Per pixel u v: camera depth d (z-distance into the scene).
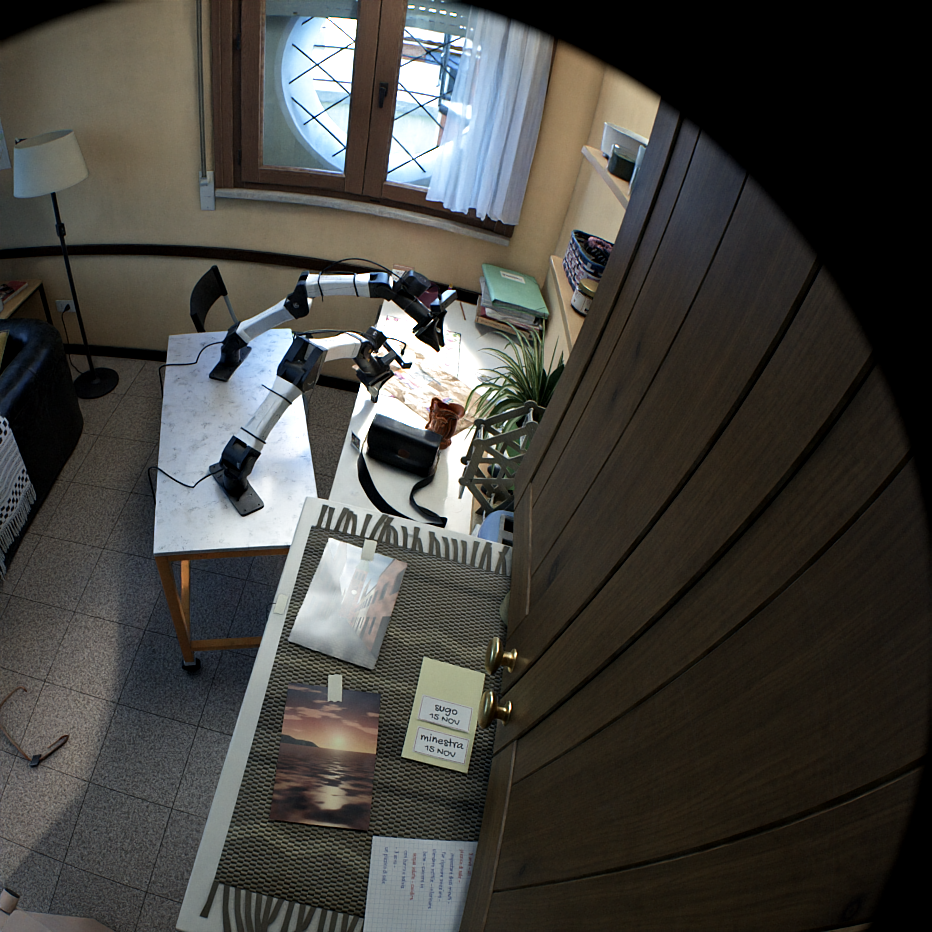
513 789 0.471
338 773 0.611
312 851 0.576
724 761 0.197
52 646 2.249
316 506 0.767
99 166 1.921
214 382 1.808
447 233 1.958
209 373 1.815
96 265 2.468
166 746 2.091
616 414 0.393
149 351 2.950
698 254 0.241
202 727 2.126
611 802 0.295
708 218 0.218
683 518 0.272
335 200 1.926
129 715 2.137
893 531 0.107
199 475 1.629
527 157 1.356
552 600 0.485
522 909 0.367
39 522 2.512
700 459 0.258
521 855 0.406
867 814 0.101
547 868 0.352
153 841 1.939
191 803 2.004
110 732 2.106
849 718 0.123
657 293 0.311
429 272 2.163
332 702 0.645
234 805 0.599
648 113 0.795
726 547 0.226
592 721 0.353
